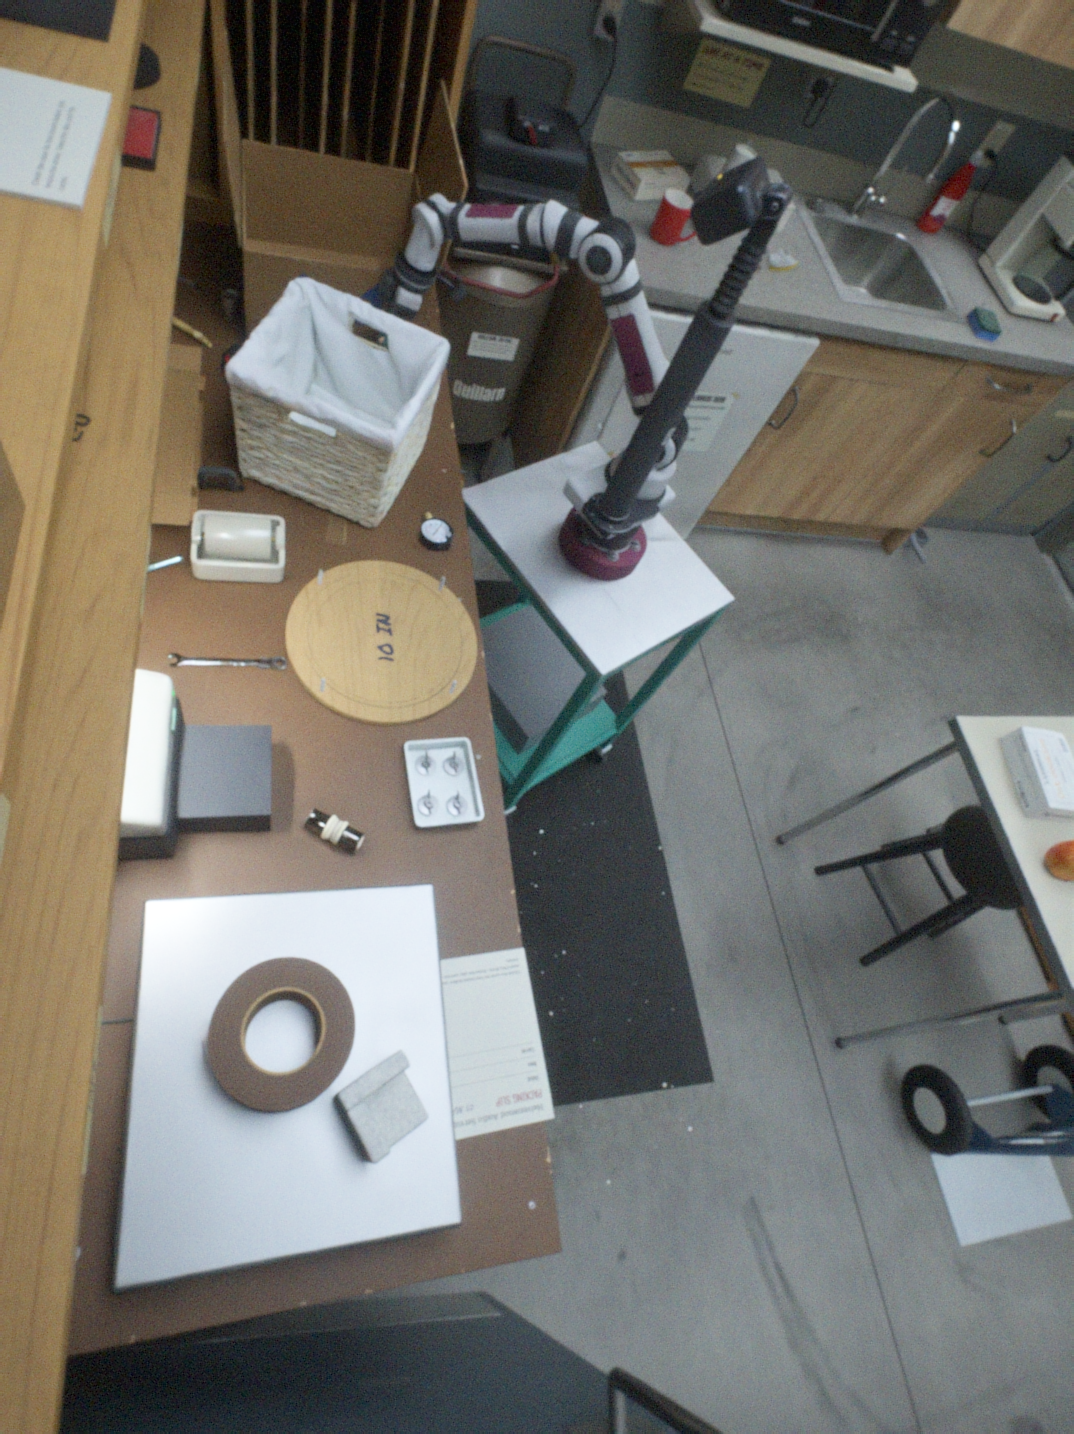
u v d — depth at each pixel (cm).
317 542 125.7
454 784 111.8
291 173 146.6
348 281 134.1
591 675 144.7
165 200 94.4
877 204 229.2
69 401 44.6
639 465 122.4
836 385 225.7
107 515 71.6
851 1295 176.8
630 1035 191.1
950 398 236.3
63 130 54.8
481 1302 146.1
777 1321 170.4
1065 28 176.2
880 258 240.4
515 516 154.6
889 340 208.9
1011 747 164.6
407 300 127.1
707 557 278.8
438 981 91.6
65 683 63.2
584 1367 103.8
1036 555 333.2
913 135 222.0
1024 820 158.8
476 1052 95.5
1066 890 153.0
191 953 86.0
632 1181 176.0
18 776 58.8
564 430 227.6
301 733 109.4
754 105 209.5
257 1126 80.0
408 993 90.0
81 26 60.8
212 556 115.6
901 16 163.4
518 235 114.2
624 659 144.8
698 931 209.2
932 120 219.1
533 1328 125.7
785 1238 178.8
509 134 180.0
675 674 249.3
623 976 197.7
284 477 124.9
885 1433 165.8
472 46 189.6
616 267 111.2
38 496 41.1
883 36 166.2
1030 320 231.3
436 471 140.0
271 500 127.2
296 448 119.6
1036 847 156.2
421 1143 83.2
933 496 277.4
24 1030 51.4
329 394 136.5
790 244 214.0
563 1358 108.3
